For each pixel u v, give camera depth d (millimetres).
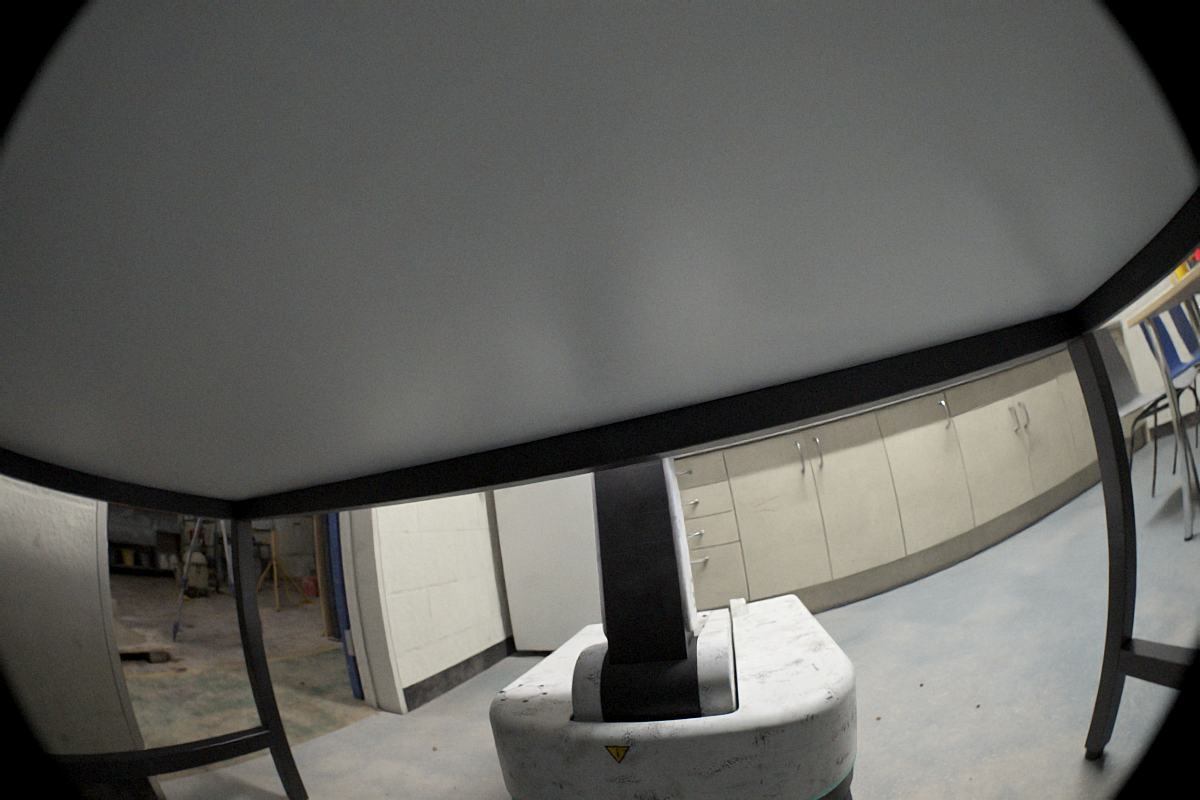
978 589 911
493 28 59
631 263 156
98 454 210
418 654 1179
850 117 85
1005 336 283
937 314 238
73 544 247
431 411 284
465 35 59
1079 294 204
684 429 373
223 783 326
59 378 88
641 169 109
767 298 197
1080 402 1085
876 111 81
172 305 101
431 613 1328
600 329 207
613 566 473
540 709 412
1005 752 221
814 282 184
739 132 95
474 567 1699
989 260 160
